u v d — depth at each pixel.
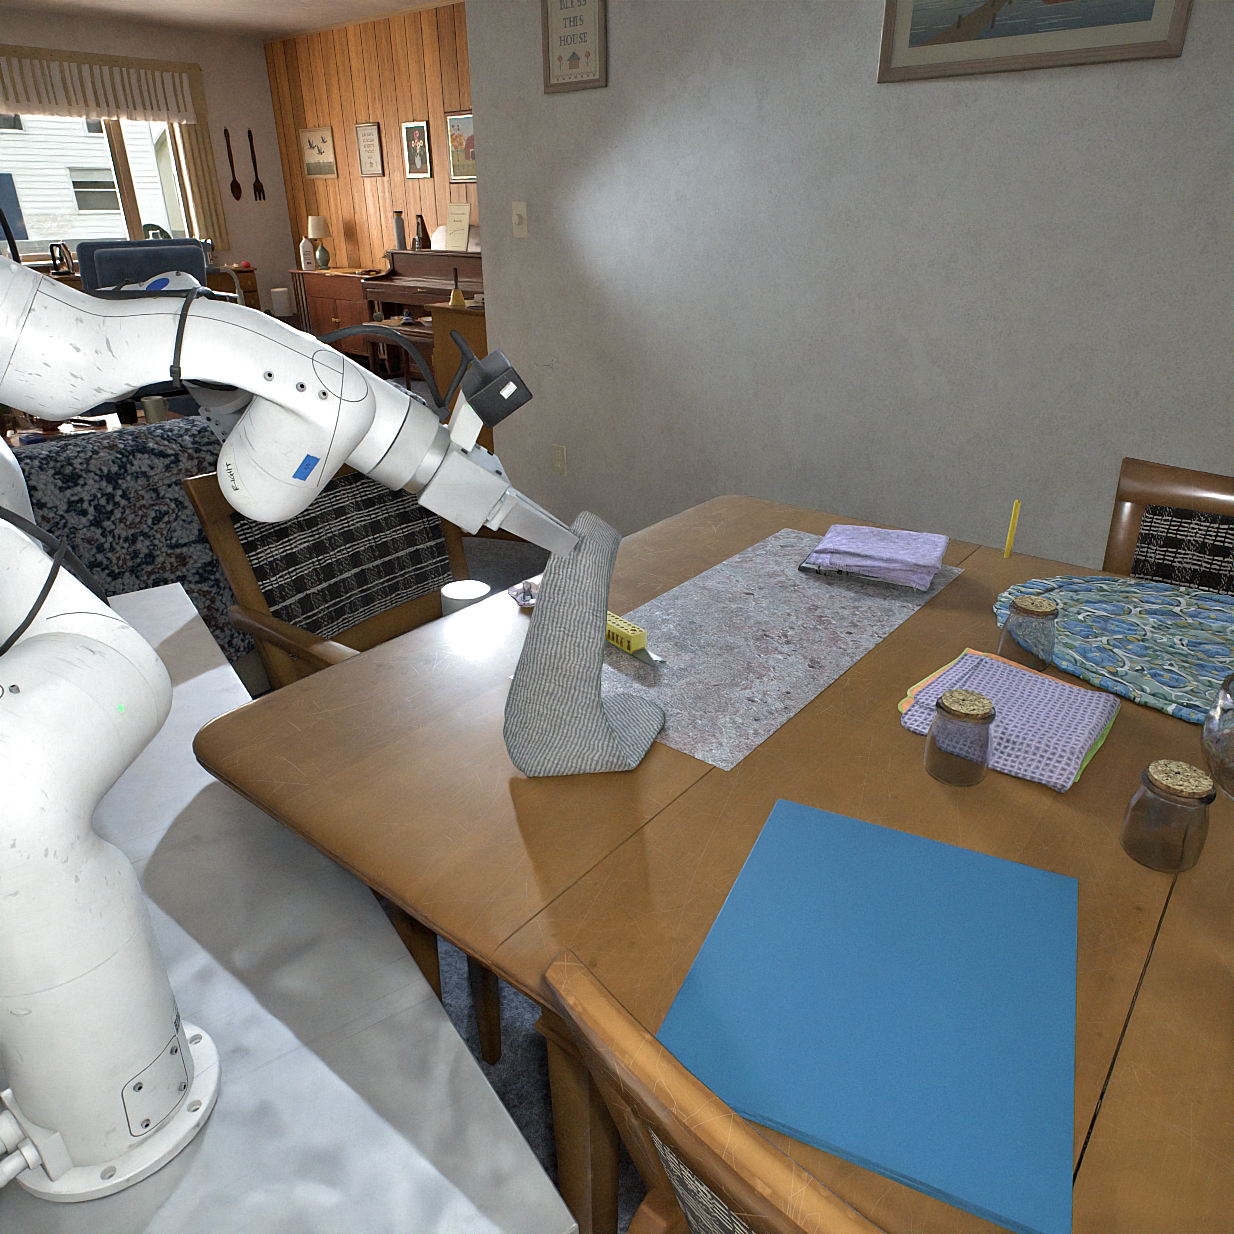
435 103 6.090
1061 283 2.044
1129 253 1.939
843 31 2.180
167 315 0.553
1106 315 2.005
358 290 6.616
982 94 2.026
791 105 2.324
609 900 0.689
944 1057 0.551
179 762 0.949
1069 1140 0.502
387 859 0.734
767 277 2.529
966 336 2.221
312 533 1.477
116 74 6.350
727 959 0.623
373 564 1.579
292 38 6.869
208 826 0.851
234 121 7.127
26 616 0.521
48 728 0.459
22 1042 0.495
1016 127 2.003
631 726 0.906
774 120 2.368
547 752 0.836
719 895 0.693
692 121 2.527
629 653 1.057
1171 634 1.087
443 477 0.736
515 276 3.182
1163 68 1.799
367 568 1.569
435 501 0.744
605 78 2.659
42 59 6.026
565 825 0.772
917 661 1.040
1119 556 1.424
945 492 2.388
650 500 3.101
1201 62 1.757
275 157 7.446
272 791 0.820
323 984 0.679
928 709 0.920
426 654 1.066
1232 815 0.778
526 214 3.047
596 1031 0.453
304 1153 0.558
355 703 0.963
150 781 0.918
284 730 0.915
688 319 2.753
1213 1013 0.590
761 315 2.581
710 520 1.502
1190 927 0.660
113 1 5.736
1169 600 1.179
